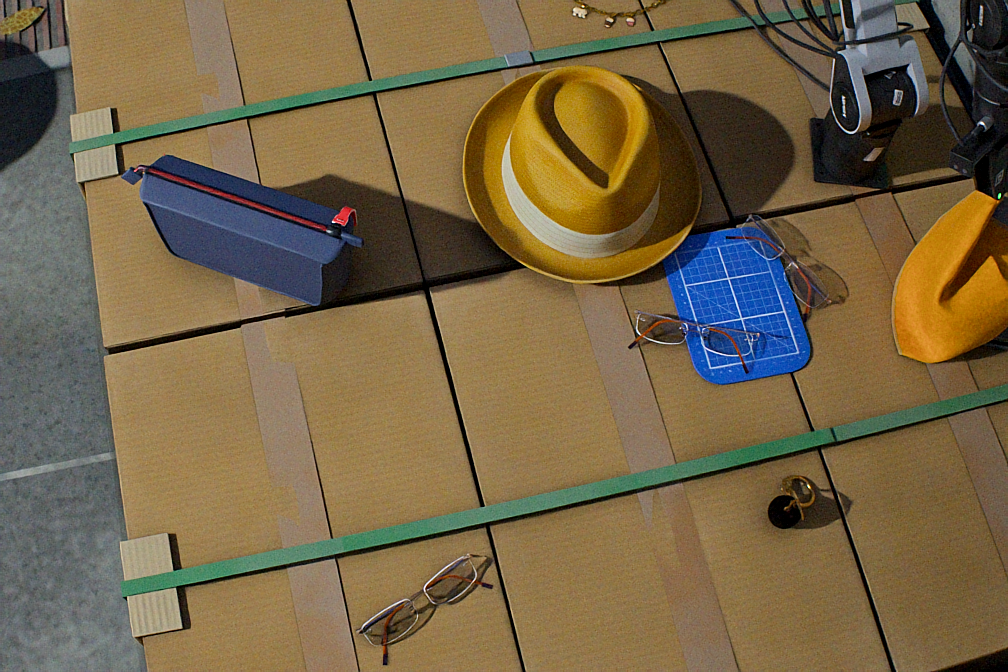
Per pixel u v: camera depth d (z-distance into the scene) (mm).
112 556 1887
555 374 1264
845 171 1322
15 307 2095
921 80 1214
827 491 1185
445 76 1433
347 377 1279
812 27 1443
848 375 1239
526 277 1315
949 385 1223
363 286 1325
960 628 1111
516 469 1222
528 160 1282
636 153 1240
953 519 1160
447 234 1346
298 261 1236
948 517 1162
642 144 1244
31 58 2333
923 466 1188
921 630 1114
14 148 2245
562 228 1291
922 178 1337
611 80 1298
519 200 1326
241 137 1422
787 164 1358
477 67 1435
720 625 1135
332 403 1267
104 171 1409
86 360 2040
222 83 1459
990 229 1201
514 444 1234
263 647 1161
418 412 1256
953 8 1414
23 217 2175
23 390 2023
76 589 1867
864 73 1211
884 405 1221
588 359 1268
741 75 1416
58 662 1817
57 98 2289
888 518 1167
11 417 2003
